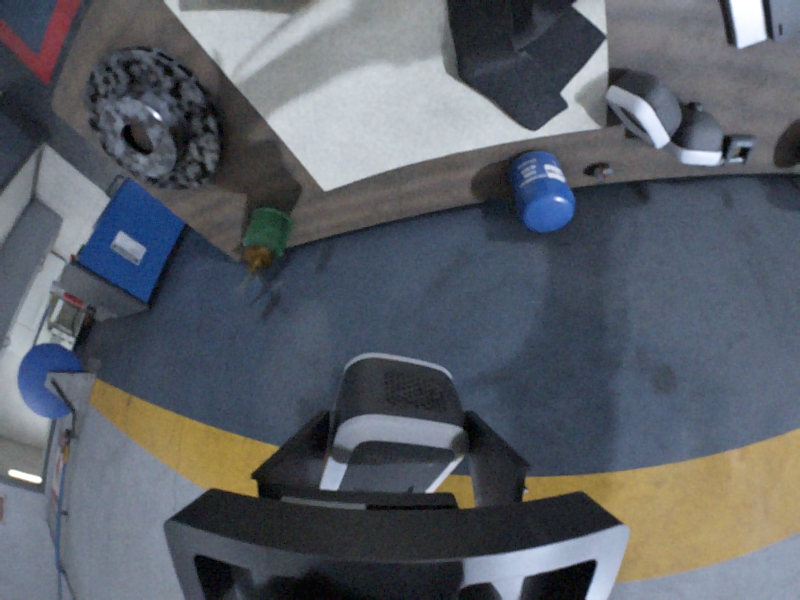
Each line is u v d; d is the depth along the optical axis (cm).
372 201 45.2
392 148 35.7
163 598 32.4
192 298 72.5
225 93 28.7
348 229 51.9
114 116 25.1
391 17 20.9
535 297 33.8
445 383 14.5
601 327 28.5
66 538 59.4
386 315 42.1
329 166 39.2
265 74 26.7
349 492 7.2
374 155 37.0
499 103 26.7
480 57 20.9
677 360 22.5
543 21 17.2
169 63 22.6
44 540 68.8
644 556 15.5
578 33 18.1
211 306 65.3
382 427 11.4
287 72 26.6
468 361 34.0
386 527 5.1
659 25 14.0
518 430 27.9
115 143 29.0
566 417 26.2
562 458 24.5
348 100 29.9
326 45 23.8
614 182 35.0
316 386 41.6
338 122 32.7
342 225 51.0
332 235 56.0
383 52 24.3
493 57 20.3
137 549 41.0
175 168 37.4
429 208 45.2
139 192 81.2
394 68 25.8
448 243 43.2
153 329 78.2
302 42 23.4
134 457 55.3
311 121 32.7
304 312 49.6
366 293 45.6
